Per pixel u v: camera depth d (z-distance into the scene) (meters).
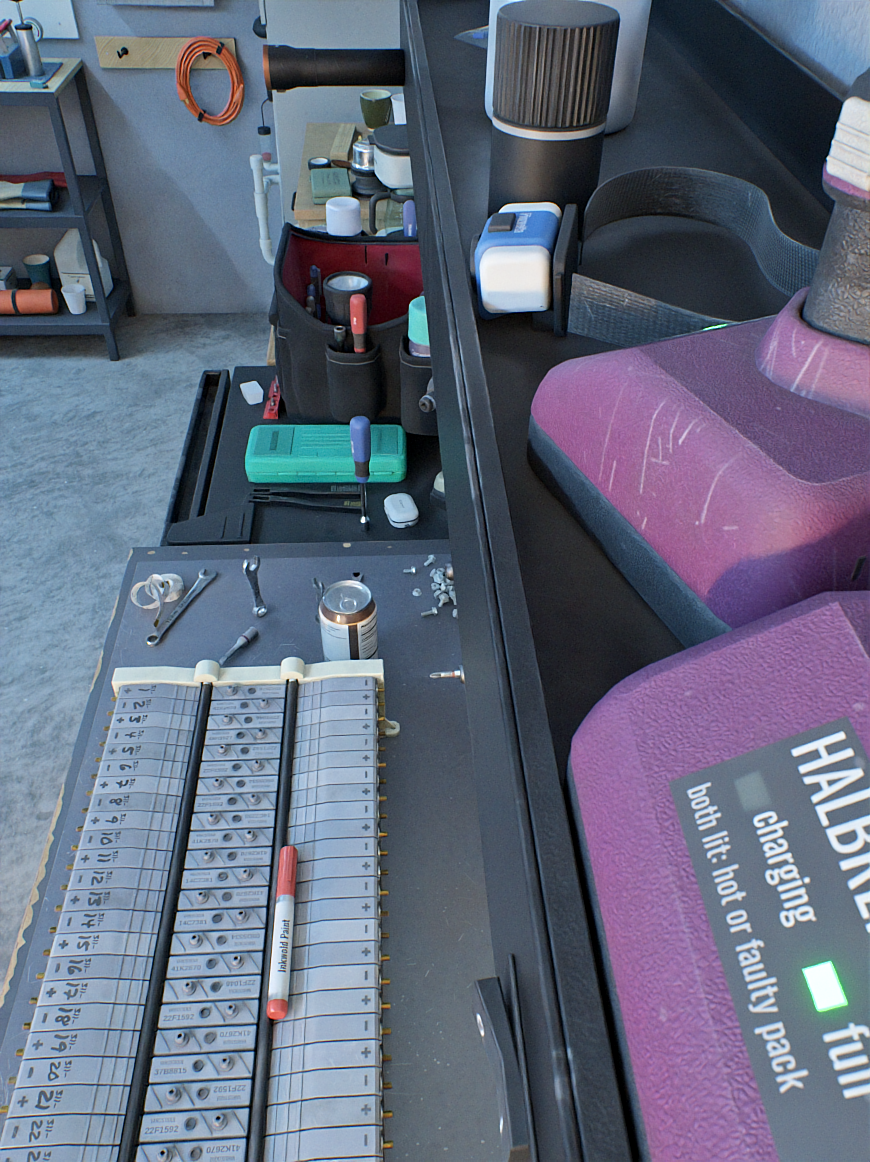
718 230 0.489
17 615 2.501
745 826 0.166
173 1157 0.676
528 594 0.281
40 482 2.940
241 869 0.844
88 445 3.094
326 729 0.955
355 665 1.015
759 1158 0.135
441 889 0.940
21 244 3.587
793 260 0.404
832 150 0.217
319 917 0.804
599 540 0.289
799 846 0.159
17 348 3.564
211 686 1.011
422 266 0.575
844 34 0.558
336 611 1.058
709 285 0.440
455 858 0.966
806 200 0.521
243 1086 0.710
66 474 2.973
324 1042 0.728
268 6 2.603
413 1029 0.840
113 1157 0.677
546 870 0.192
